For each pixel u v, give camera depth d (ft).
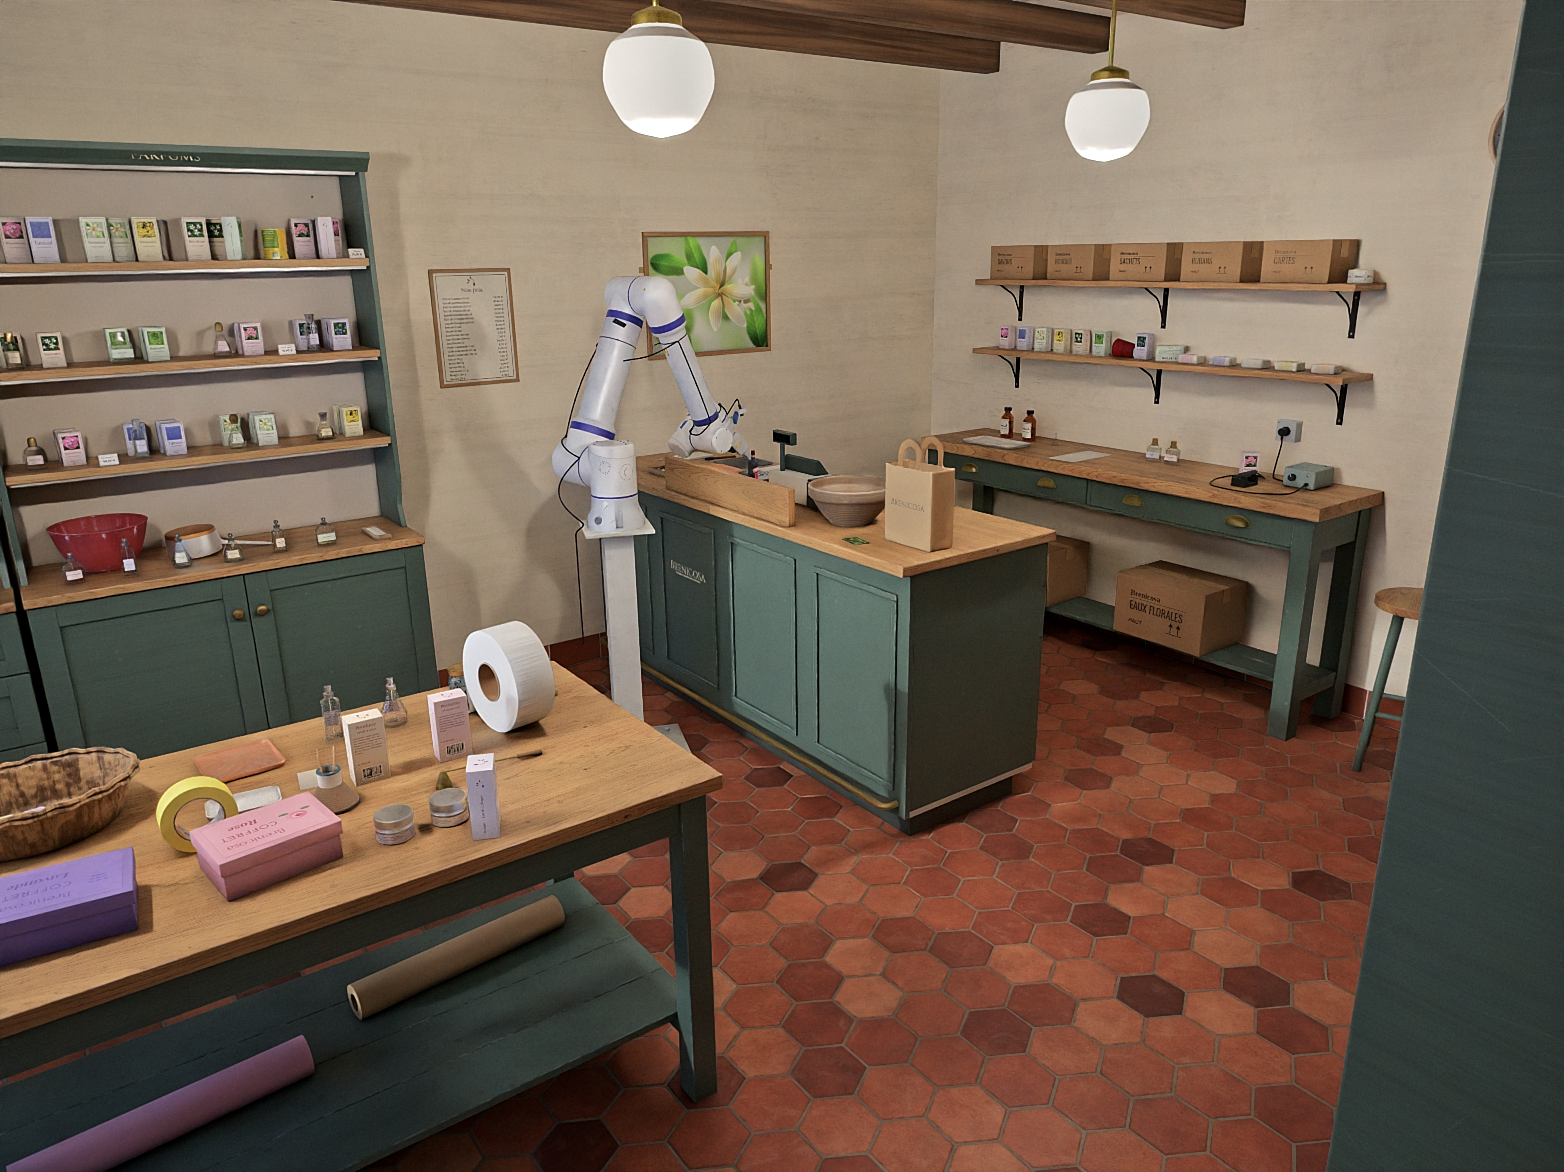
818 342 17.294
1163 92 14.396
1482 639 0.879
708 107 15.218
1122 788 12.098
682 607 13.900
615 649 12.429
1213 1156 7.198
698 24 13.462
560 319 14.649
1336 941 9.386
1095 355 15.542
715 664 13.417
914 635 10.381
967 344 18.103
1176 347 14.555
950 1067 8.012
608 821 6.602
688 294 15.691
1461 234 11.848
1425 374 12.408
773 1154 7.265
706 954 7.446
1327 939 9.415
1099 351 15.476
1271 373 13.150
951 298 18.206
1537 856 0.876
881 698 10.865
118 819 6.606
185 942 5.401
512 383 14.458
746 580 12.525
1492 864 0.905
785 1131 7.460
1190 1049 8.154
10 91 10.723
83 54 10.993
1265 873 10.420
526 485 14.912
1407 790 0.952
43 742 10.929
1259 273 13.559
